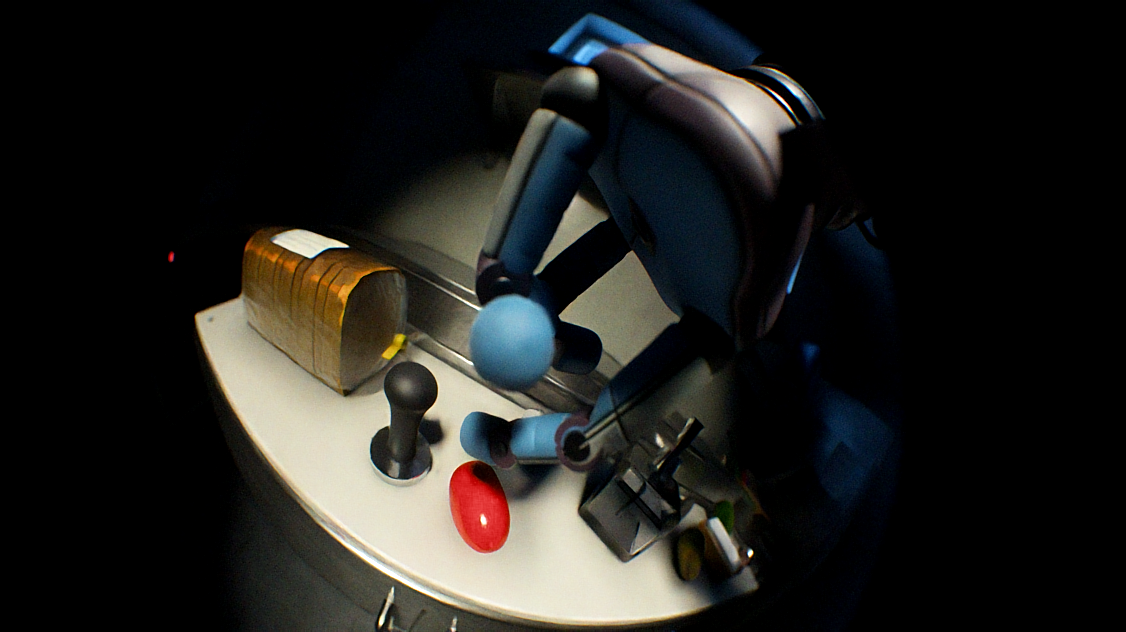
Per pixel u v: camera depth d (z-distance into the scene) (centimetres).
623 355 76.5
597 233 7.5
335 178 46.2
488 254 5.2
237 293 43.3
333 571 19.0
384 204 55.6
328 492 10.3
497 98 28.6
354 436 15.0
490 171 52.5
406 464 15.5
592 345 8.9
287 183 38.5
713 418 84.6
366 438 15.7
